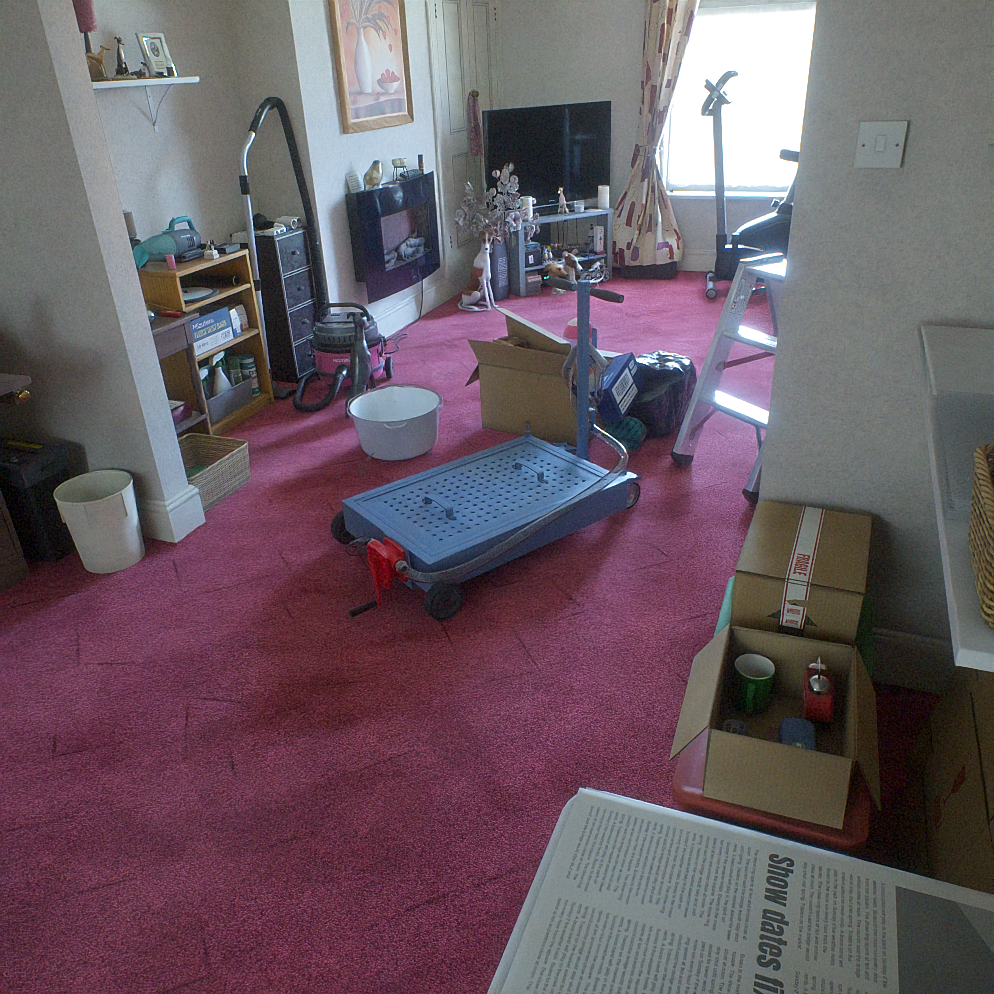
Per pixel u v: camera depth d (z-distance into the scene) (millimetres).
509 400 3620
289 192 4247
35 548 2863
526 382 3532
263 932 1616
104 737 2108
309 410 3978
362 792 1915
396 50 4687
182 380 3645
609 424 3468
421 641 2403
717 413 3801
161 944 1602
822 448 1962
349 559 2815
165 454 2866
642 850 863
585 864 851
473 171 5867
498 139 5426
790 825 1450
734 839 870
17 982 1547
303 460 3533
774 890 816
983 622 832
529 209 5539
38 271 2633
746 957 757
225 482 3222
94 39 3301
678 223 6106
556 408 3507
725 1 5496
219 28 3917
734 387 4080
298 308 4292
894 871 829
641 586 2603
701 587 2585
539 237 6082
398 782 1937
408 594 2616
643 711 2112
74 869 1762
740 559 1782
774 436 1992
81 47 2344
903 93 1597
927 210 1668
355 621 2502
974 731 1541
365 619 2508
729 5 5498
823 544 1822
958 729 1622
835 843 1428
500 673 2264
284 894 1688
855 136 1657
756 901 806
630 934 782
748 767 1433
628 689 2187
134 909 1672
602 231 5938
